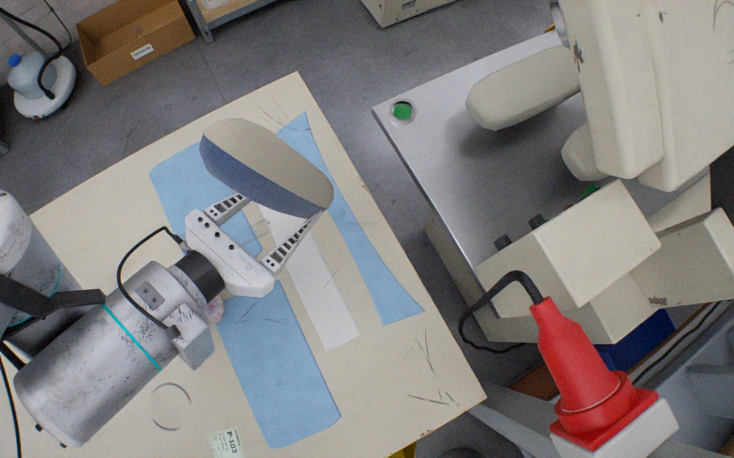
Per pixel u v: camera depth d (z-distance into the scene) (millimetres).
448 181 720
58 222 705
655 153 390
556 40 807
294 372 641
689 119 393
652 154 389
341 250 693
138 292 380
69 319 371
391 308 668
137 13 1794
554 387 1191
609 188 447
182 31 1707
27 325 321
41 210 711
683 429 625
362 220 706
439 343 653
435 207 708
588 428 320
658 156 393
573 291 416
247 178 353
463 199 711
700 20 359
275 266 475
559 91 664
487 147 737
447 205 708
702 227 497
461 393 633
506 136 744
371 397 632
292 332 657
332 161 734
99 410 335
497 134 745
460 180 720
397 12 1700
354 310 667
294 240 503
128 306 369
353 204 714
